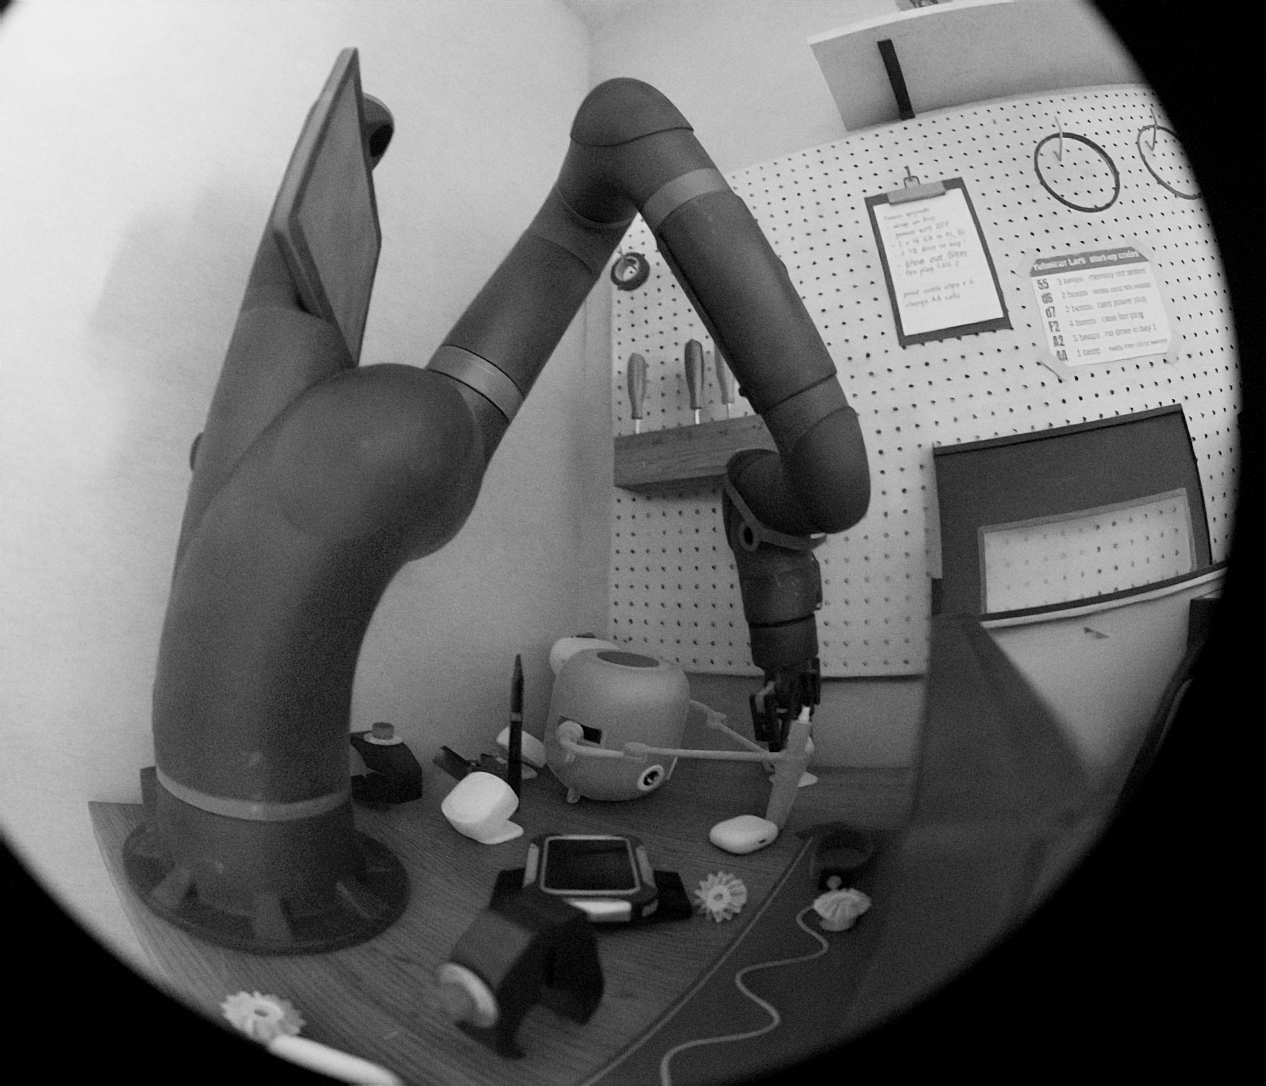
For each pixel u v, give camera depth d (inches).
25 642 10.71
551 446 33.50
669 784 20.78
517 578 29.50
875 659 21.17
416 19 28.73
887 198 25.35
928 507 21.43
